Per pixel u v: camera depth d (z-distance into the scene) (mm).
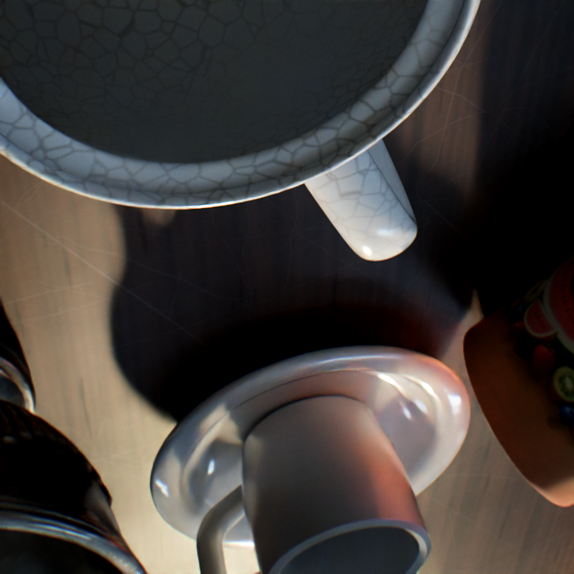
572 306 384
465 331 435
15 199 344
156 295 382
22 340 380
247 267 385
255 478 411
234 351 409
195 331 397
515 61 360
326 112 266
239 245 378
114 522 334
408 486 410
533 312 394
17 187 341
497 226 404
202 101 288
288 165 247
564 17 354
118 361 397
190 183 244
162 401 415
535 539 547
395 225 274
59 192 346
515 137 380
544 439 381
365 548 431
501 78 363
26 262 359
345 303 408
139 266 372
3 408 336
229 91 290
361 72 272
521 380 385
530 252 417
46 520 299
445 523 516
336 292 403
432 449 452
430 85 237
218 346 405
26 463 316
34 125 227
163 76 293
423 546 405
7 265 358
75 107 276
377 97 241
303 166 248
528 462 384
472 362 400
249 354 412
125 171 239
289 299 399
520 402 384
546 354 383
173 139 272
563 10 353
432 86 238
